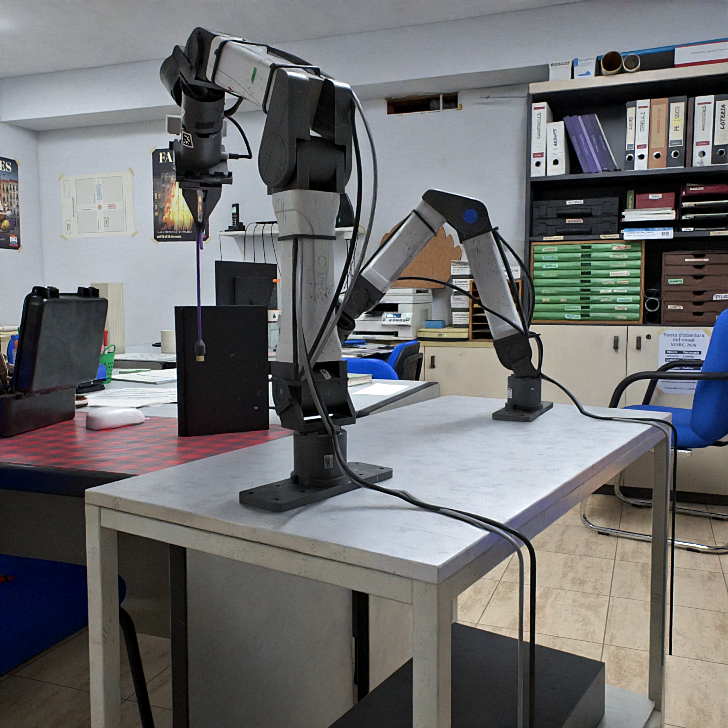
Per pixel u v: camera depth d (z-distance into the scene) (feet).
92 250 16.943
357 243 14.660
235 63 3.055
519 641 2.340
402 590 2.159
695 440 9.557
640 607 7.908
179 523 2.640
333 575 2.291
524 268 4.437
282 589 4.404
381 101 14.271
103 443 4.308
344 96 2.829
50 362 4.544
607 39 11.840
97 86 15.312
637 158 11.614
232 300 11.383
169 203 16.120
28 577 4.616
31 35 13.479
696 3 11.369
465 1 11.889
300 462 2.826
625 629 7.399
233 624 3.890
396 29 13.021
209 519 2.557
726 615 7.730
